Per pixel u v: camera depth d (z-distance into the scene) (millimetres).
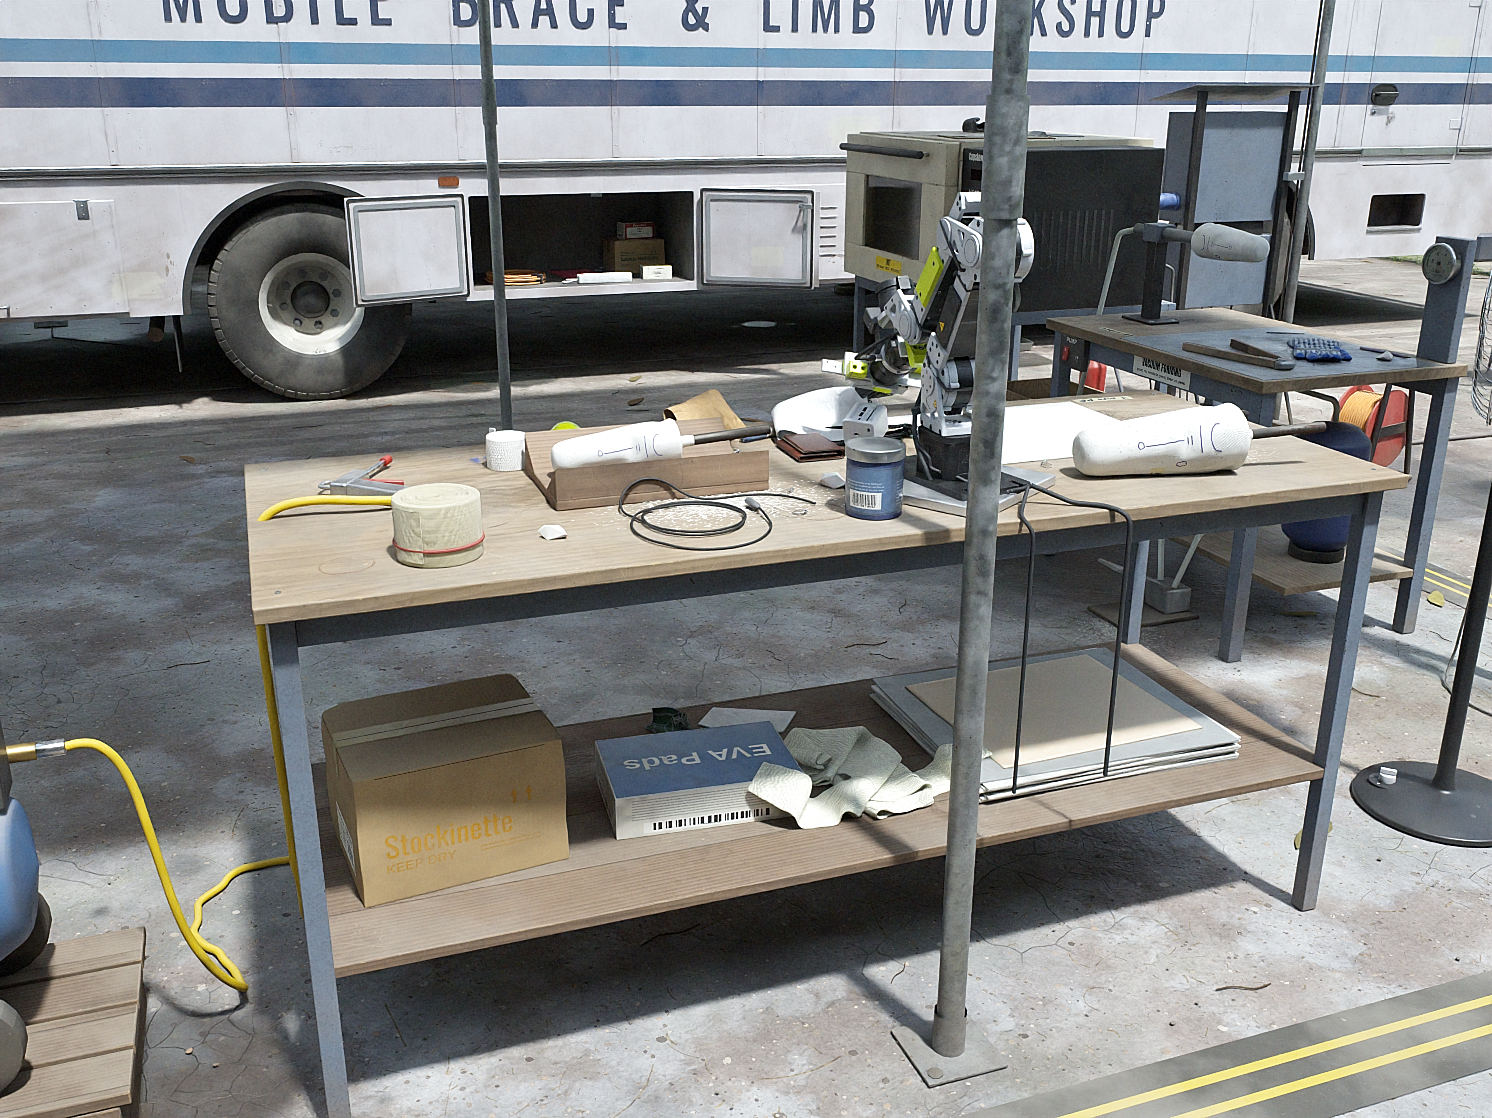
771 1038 2079
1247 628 3642
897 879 2493
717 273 6468
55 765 2891
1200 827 2672
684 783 2105
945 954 1982
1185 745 2305
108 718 3103
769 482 2066
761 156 6434
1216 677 3342
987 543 1768
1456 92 7719
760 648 3500
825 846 2067
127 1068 1802
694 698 3217
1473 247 3276
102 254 5595
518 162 6056
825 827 2119
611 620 3675
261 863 2509
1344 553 3667
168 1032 2085
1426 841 2625
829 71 6430
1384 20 7404
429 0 5741
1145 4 6885
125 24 5390
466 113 5932
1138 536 2023
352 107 5768
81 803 2740
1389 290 9549
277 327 6060
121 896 2430
